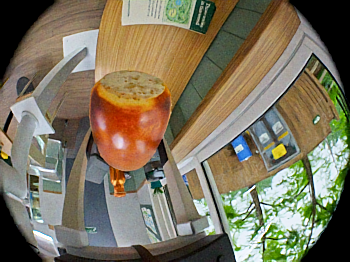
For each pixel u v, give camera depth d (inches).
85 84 34.49
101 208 54.92
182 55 10.78
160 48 9.49
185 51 10.37
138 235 53.58
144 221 57.35
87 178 35.10
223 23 7.24
